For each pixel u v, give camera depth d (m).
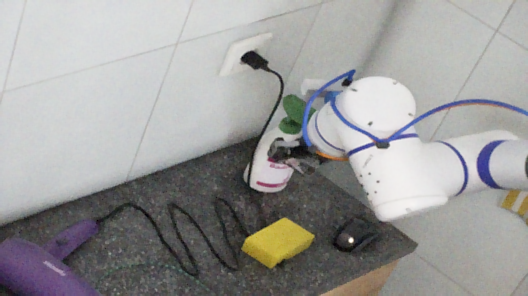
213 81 2.225
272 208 2.326
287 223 2.254
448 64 2.411
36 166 2.080
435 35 2.405
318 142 2.016
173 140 2.295
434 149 1.934
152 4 1.941
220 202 2.308
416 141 1.919
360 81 1.913
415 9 2.412
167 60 2.084
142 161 2.283
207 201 2.303
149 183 2.306
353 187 2.704
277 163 2.199
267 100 2.401
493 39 2.322
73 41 1.888
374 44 2.500
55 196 2.188
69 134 2.069
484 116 2.403
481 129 2.420
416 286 2.696
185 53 2.102
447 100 2.446
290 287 2.179
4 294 2.029
